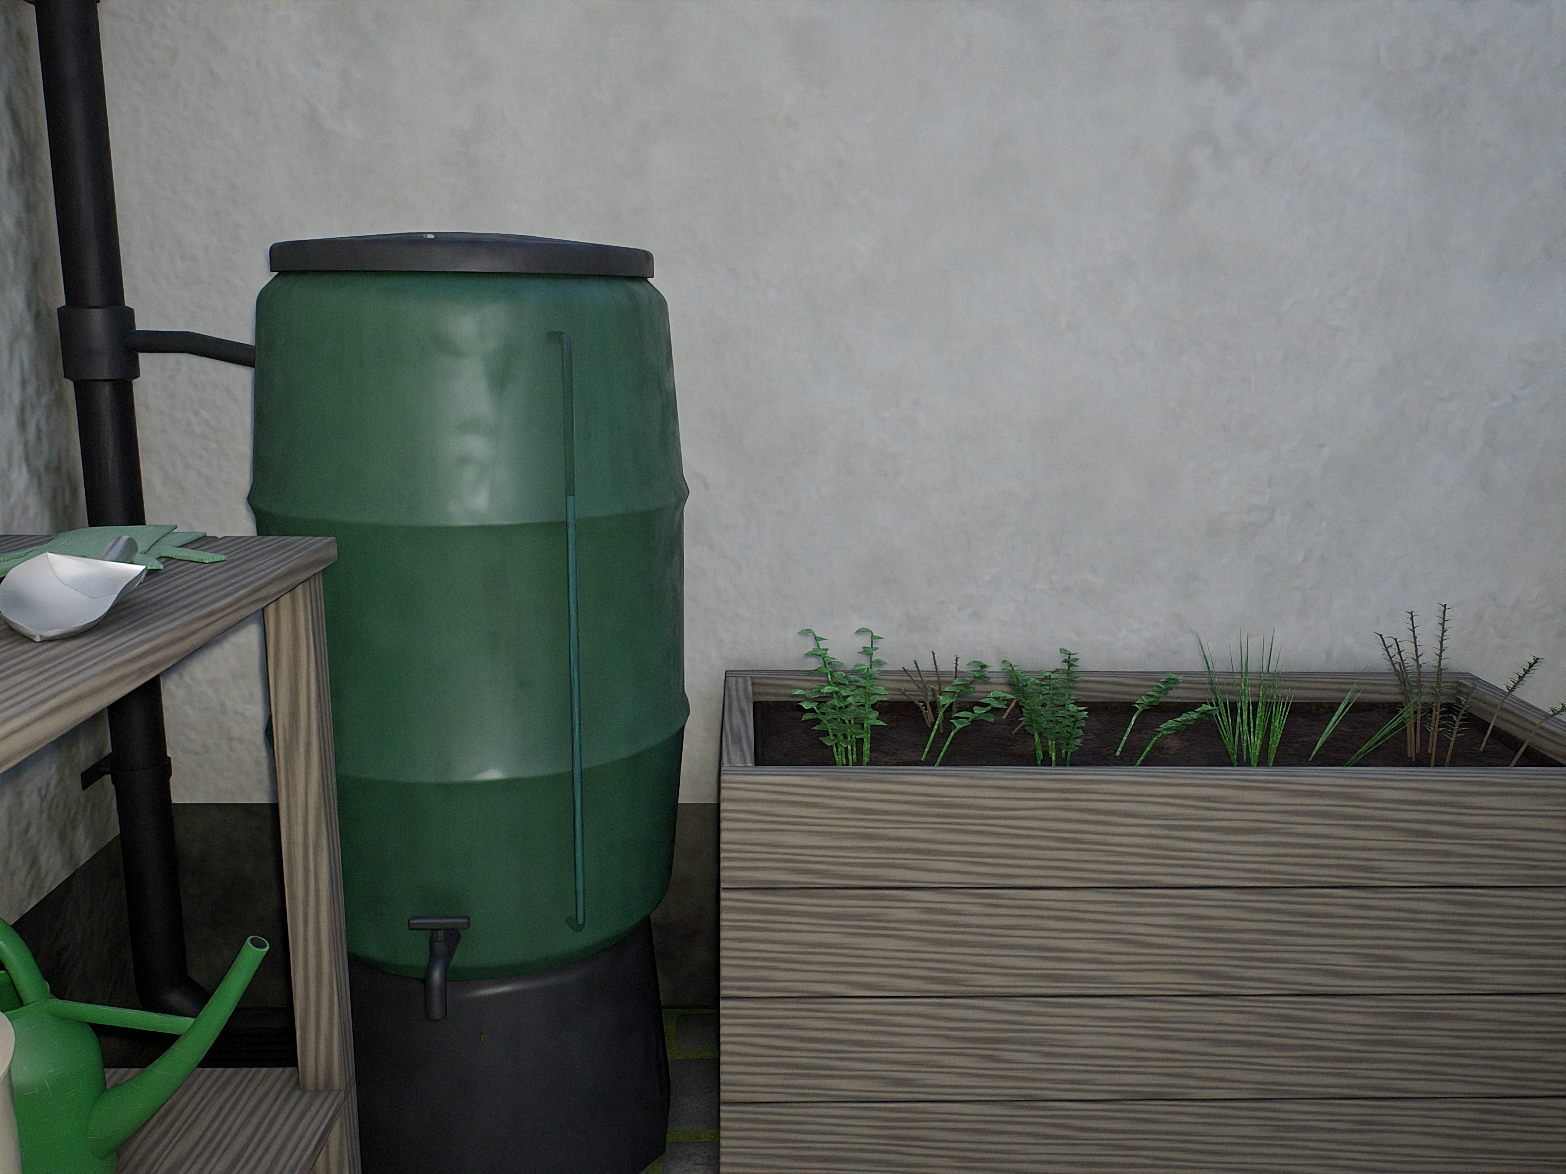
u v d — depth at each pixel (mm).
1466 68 1836
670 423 1558
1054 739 1681
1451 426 1944
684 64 1804
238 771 2004
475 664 1414
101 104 1641
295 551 1246
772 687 1938
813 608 1976
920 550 1961
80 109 1618
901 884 1558
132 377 1709
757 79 1811
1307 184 1863
